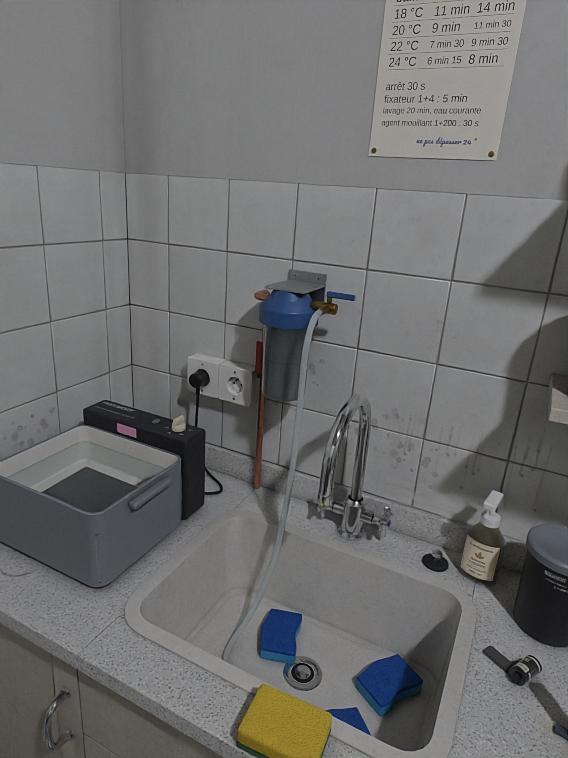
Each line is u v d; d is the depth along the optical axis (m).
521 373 0.888
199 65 1.000
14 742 0.995
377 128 0.884
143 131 1.098
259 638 1.008
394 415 1.016
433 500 1.028
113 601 0.845
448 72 0.814
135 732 0.773
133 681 0.712
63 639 0.769
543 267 0.829
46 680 0.870
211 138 1.031
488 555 0.913
